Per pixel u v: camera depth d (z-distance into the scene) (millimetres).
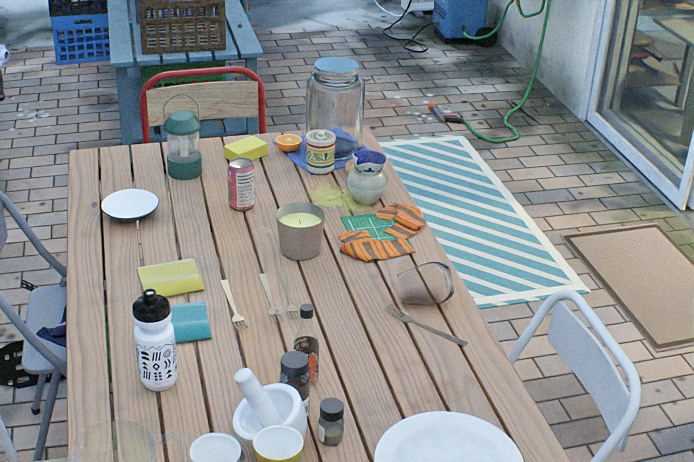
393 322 1891
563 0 4551
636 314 3165
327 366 1766
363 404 1680
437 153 4139
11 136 4157
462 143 4234
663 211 3793
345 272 2036
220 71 2748
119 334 1820
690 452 2603
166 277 1979
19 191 3733
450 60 5126
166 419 1623
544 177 4001
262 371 1746
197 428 1608
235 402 1670
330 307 1926
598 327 1824
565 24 4564
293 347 1811
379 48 5238
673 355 2985
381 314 1912
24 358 2169
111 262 2033
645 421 2714
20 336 2941
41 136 4164
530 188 3911
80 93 4583
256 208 2253
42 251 2372
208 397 1678
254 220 2206
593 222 3694
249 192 2212
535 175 4013
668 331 3087
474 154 4145
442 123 4420
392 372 1758
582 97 4494
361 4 5905
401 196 2329
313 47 5213
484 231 3592
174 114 2307
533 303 3211
